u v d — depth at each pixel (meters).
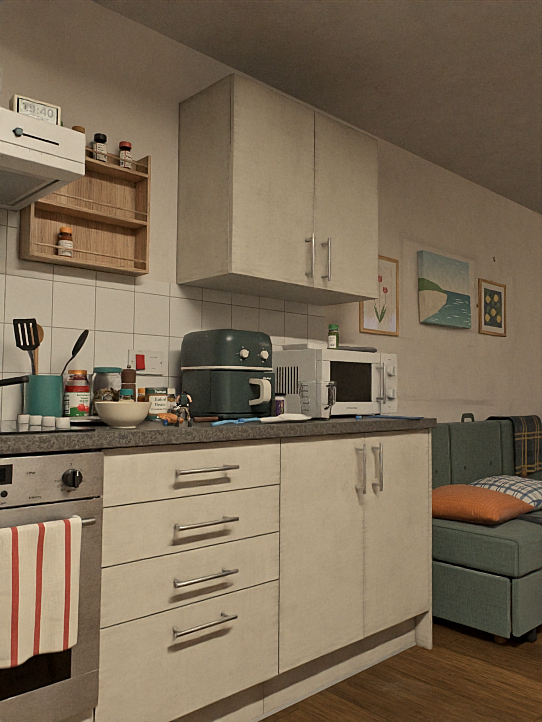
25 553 1.250
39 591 1.277
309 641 1.937
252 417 2.112
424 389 3.460
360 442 2.143
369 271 2.607
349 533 2.087
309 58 2.478
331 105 2.883
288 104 2.300
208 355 2.080
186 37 2.339
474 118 3.005
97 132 2.123
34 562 1.271
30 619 1.256
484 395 3.929
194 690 1.632
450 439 3.248
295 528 1.910
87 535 1.413
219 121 2.170
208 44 2.385
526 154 3.451
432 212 3.575
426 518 2.409
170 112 2.334
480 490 2.755
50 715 1.341
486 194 4.032
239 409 2.061
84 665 1.399
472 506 2.620
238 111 2.128
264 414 2.150
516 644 2.454
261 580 1.807
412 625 2.433
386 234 3.259
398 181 3.350
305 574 1.934
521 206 4.383
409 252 3.401
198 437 1.636
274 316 2.664
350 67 2.544
